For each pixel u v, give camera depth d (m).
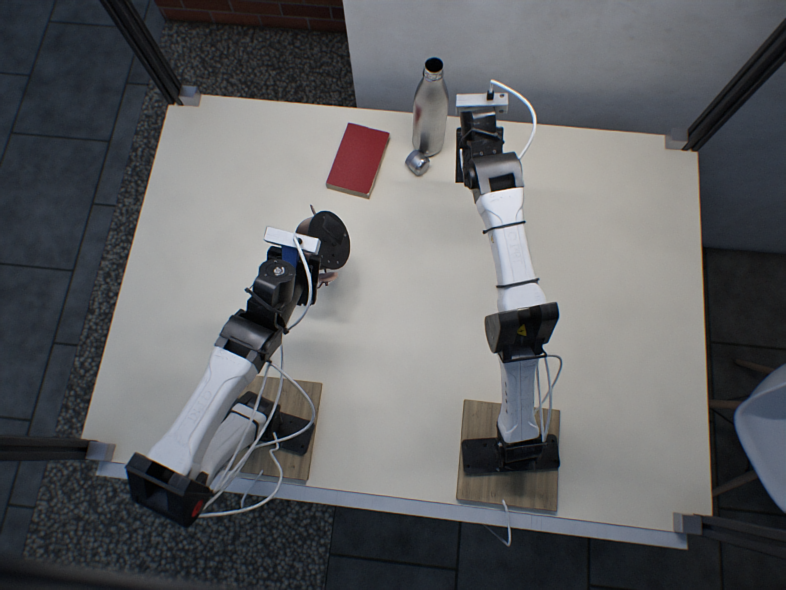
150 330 1.215
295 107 1.366
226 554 1.858
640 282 1.223
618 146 1.317
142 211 1.296
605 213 1.270
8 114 2.355
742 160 1.542
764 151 1.490
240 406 0.983
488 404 1.138
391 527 1.871
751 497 1.874
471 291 1.225
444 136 1.335
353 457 1.132
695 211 1.267
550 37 1.179
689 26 1.111
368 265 1.247
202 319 1.220
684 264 1.232
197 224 1.283
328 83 2.367
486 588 1.814
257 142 1.340
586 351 1.182
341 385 1.173
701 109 1.352
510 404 0.918
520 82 1.328
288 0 2.286
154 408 1.168
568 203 1.279
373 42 1.251
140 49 1.195
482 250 1.251
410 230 1.268
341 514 1.886
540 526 1.091
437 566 1.835
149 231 1.281
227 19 2.429
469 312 1.212
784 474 1.475
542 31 1.165
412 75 1.345
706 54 1.178
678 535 1.081
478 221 1.271
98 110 2.351
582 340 1.189
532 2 1.096
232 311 1.223
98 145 2.304
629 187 1.287
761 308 2.055
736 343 2.021
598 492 1.103
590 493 1.103
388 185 1.301
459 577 1.824
